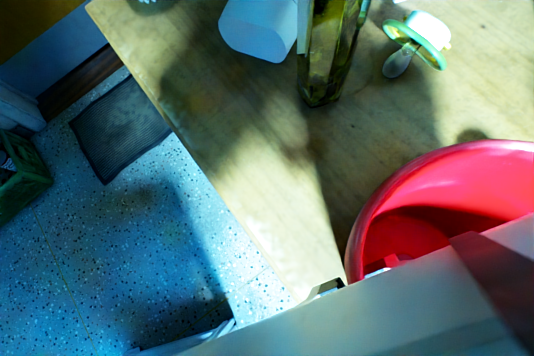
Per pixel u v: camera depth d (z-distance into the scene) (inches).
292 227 7.74
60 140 49.81
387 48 8.54
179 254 40.68
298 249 7.57
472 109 7.64
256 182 8.25
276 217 7.89
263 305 36.89
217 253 39.70
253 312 36.90
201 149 8.85
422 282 2.04
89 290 41.85
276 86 8.92
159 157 45.27
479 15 8.26
